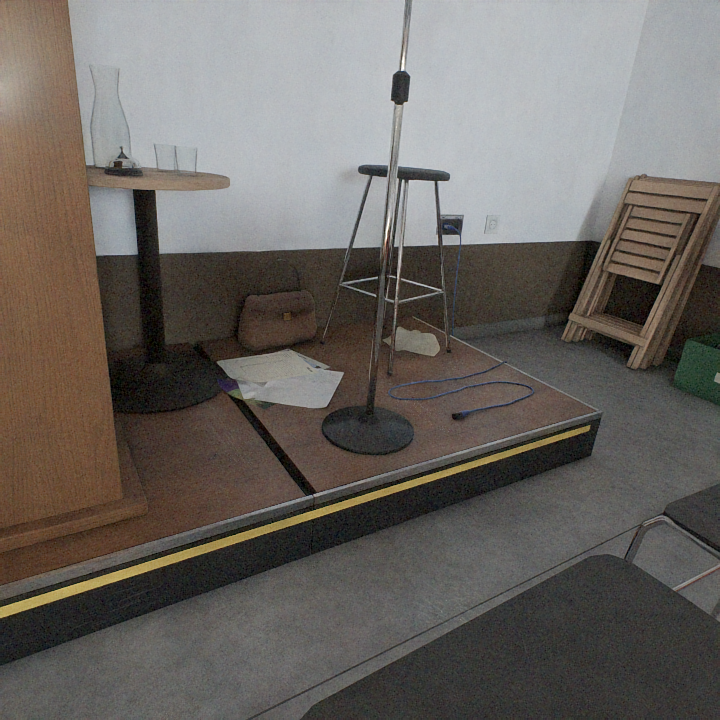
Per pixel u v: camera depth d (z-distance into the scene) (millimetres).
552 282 2844
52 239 809
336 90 1868
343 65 1849
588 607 535
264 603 1052
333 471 1218
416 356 1938
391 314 2348
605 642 495
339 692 438
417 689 440
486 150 2308
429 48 1994
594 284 2650
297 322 1899
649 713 433
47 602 891
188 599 1046
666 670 472
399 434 1368
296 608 1046
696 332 2483
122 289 1726
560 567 1209
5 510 919
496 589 1132
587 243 2879
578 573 583
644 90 2555
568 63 2370
